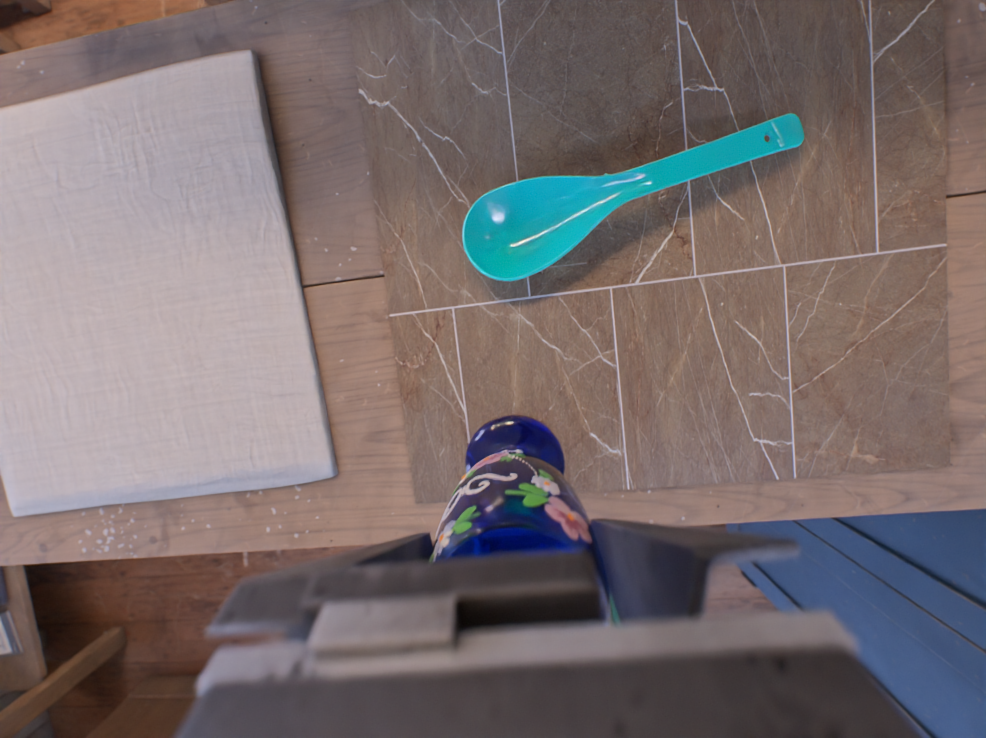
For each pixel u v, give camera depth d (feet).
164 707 4.237
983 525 1.529
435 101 0.865
